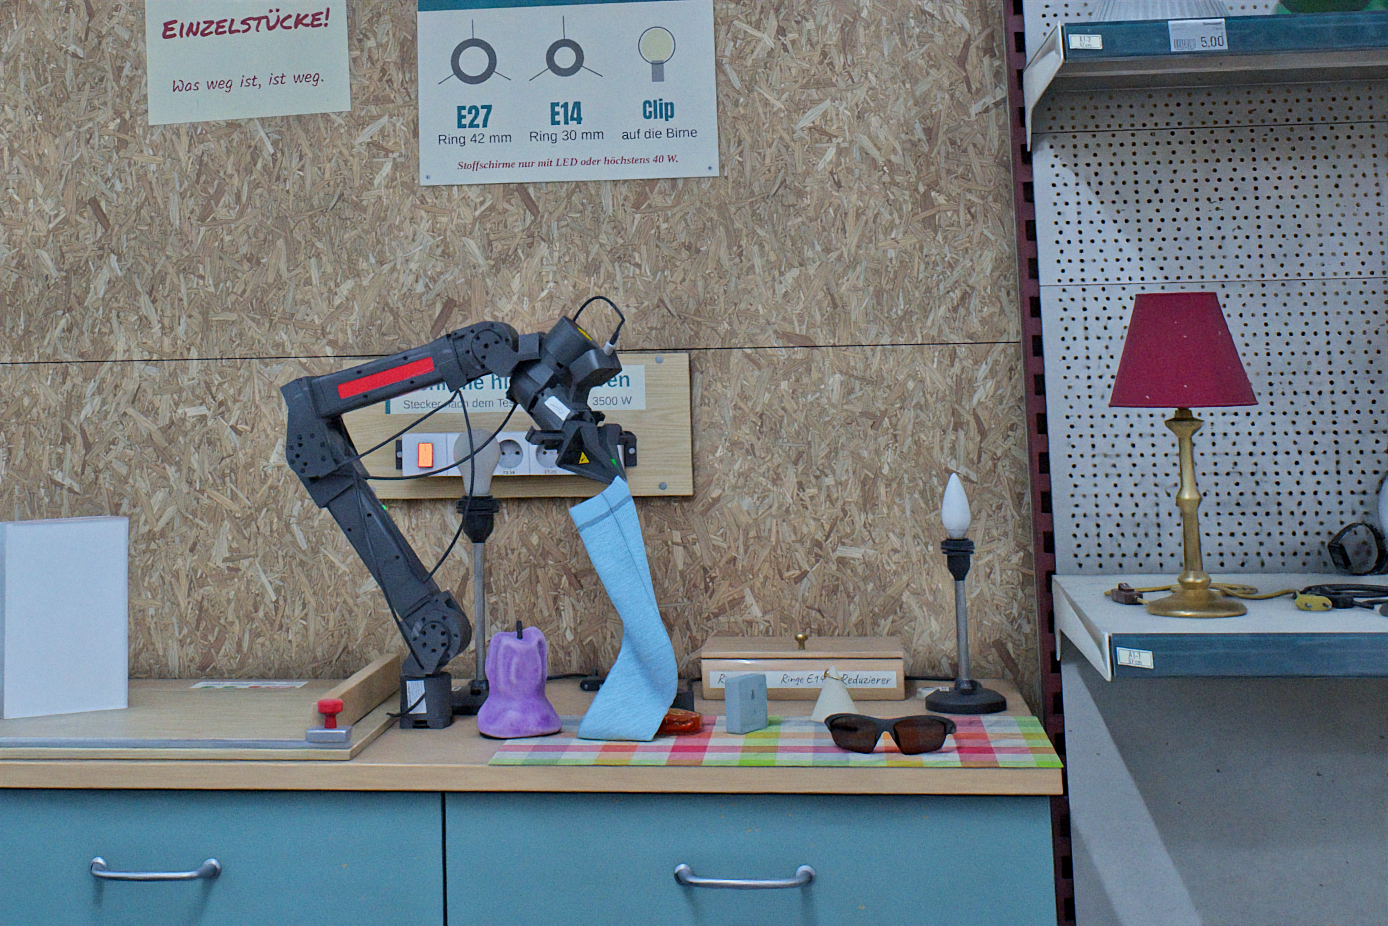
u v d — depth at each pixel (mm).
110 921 2458
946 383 3025
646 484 3045
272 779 2436
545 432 2606
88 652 2761
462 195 3160
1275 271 2899
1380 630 2304
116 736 2562
